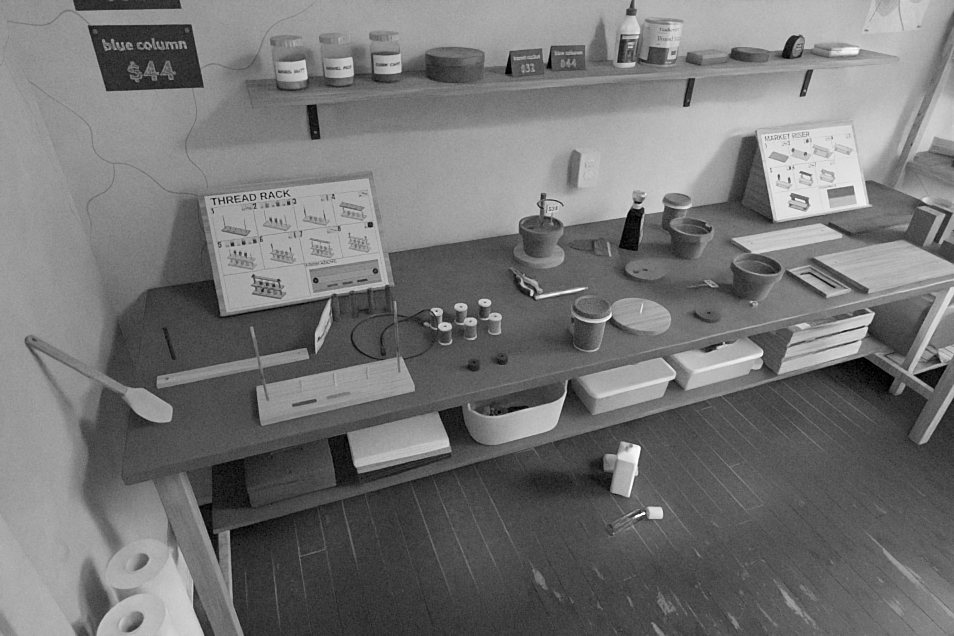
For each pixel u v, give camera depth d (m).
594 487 2.201
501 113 1.776
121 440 1.508
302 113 1.577
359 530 2.025
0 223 1.051
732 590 1.872
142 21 1.354
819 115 2.230
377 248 1.660
